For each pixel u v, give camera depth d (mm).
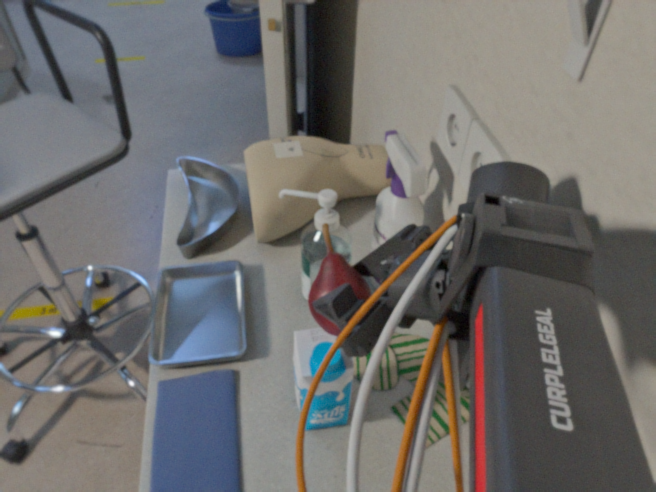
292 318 736
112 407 1461
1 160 962
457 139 615
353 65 1149
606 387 186
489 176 382
